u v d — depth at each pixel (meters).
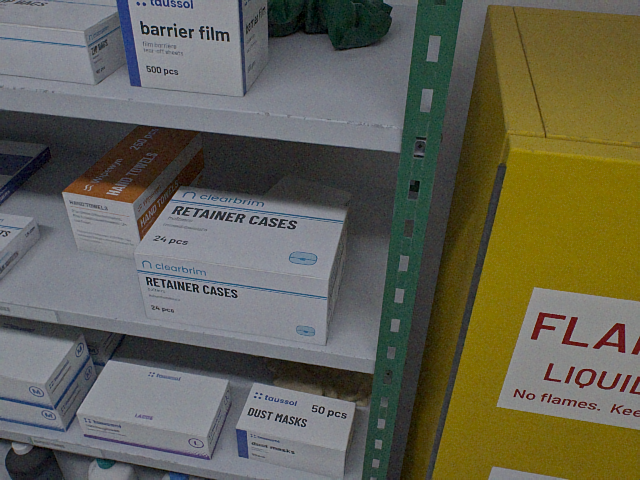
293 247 0.795
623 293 0.618
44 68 0.663
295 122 0.614
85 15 0.668
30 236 0.969
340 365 0.818
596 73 0.700
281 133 0.625
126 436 1.055
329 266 0.765
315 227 0.833
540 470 0.813
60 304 0.870
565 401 0.726
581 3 0.921
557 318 0.653
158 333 0.850
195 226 0.828
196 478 1.247
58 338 1.086
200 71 0.635
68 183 1.137
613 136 0.568
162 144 1.038
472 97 0.987
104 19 0.660
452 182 1.145
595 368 0.685
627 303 0.624
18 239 0.939
